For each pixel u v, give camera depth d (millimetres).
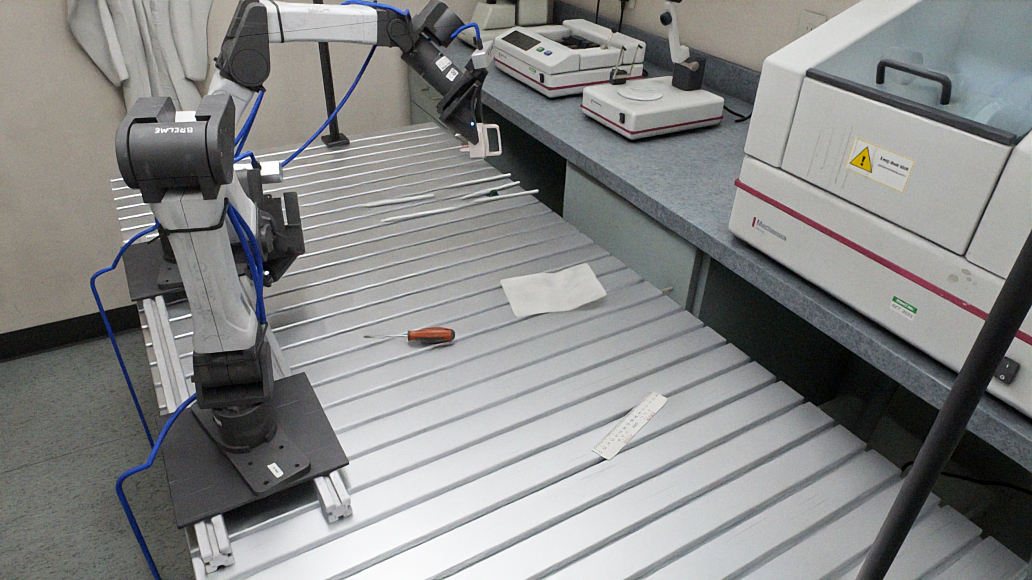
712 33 1889
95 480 1817
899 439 1498
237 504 780
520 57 1837
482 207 1515
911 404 1609
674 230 1264
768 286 1089
